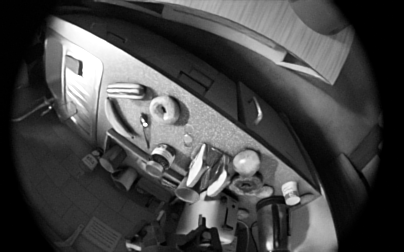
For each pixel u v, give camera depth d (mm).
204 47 1036
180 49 855
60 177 428
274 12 266
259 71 1019
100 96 425
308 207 426
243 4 279
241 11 293
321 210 355
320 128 1073
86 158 506
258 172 414
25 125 396
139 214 554
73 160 525
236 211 452
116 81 375
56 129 547
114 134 476
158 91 358
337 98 870
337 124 980
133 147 486
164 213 228
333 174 1071
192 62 727
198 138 404
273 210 355
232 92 704
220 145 397
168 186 537
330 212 309
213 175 368
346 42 211
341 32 204
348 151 1050
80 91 449
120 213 507
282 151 449
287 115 1130
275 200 434
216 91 556
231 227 359
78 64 364
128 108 417
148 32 822
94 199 478
